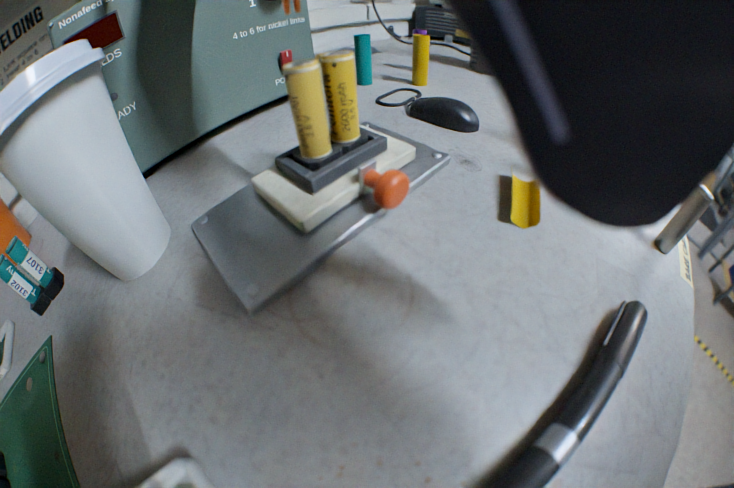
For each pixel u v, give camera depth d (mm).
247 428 88
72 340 106
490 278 127
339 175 148
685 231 99
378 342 111
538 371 95
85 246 100
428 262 135
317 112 123
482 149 202
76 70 52
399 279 130
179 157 235
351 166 151
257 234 144
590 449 66
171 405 91
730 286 610
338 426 89
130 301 127
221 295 129
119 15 96
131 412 85
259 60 224
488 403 90
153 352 107
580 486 57
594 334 100
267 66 235
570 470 63
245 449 82
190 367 104
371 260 138
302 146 139
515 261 132
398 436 86
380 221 155
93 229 97
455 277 129
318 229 143
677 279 107
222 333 115
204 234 147
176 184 201
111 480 58
